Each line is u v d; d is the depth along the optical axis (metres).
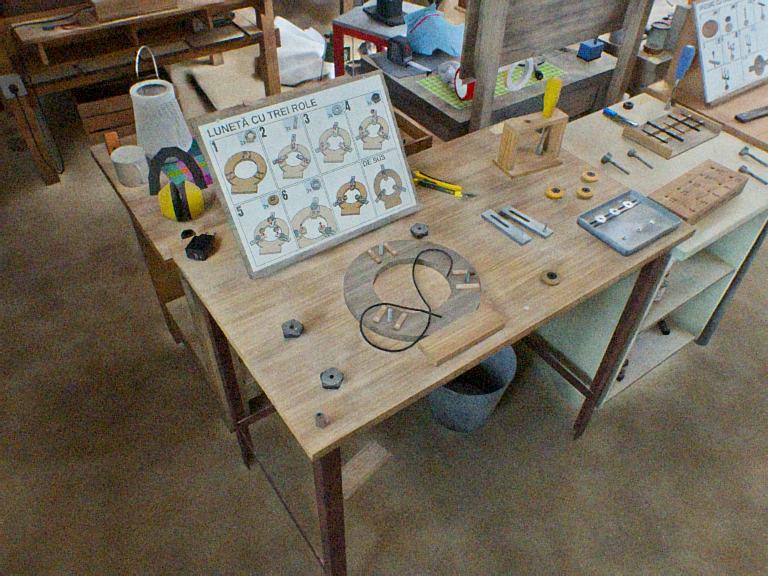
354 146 1.322
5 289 2.458
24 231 2.720
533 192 1.501
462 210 1.440
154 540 1.755
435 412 2.040
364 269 1.255
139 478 1.890
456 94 1.950
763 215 1.865
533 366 2.240
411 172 1.548
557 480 1.929
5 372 2.164
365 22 2.386
